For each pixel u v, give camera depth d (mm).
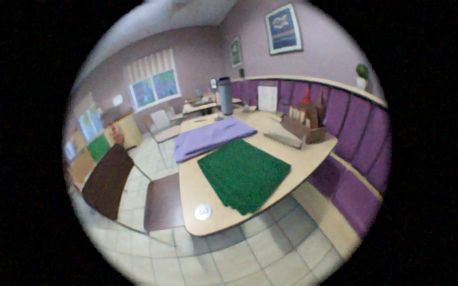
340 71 331
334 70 381
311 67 585
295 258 327
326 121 591
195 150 335
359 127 301
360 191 230
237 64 1755
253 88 1466
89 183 126
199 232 139
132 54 1139
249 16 725
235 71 1973
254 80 1384
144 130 2405
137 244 417
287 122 398
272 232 574
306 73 676
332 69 394
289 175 221
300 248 381
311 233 446
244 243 542
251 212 159
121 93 1554
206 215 168
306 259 278
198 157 325
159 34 1157
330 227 312
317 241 361
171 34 1302
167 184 578
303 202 604
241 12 752
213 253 487
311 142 307
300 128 327
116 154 356
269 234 566
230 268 374
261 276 281
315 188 469
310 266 206
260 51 1071
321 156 247
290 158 269
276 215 691
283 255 385
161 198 487
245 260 420
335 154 558
